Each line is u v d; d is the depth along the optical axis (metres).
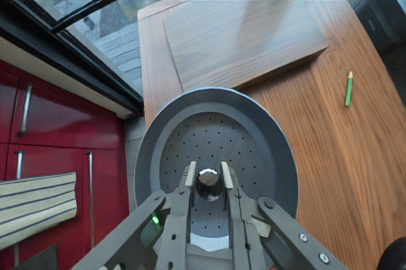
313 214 0.172
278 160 0.142
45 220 0.403
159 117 0.157
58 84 0.567
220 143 0.183
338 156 0.179
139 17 0.304
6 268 0.299
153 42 0.280
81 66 0.567
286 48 0.198
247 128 0.178
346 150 0.178
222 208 0.167
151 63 0.270
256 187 0.164
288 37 0.200
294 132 0.196
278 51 0.199
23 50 0.379
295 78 0.211
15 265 0.308
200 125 0.193
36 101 0.473
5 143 0.366
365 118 0.180
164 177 0.188
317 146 0.187
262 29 0.211
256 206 0.066
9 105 0.385
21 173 0.392
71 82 0.579
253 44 0.209
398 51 0.376
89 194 0.638
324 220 0.168
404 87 0.781
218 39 0.223
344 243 0.158
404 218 0.146
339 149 0.180
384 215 0.153
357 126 0.180
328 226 0.166
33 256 0.354
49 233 0.436
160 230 0.071
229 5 0.233
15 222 0.327
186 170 0.107
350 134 0.181
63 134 0.563
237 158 0.175
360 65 0.194
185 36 0.237
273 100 0.211
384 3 0.334
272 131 0.137
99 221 0.663
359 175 0.169
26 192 0.373
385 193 0.158
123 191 0.958
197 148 0.187
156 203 0.068
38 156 0.452
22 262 0.324
